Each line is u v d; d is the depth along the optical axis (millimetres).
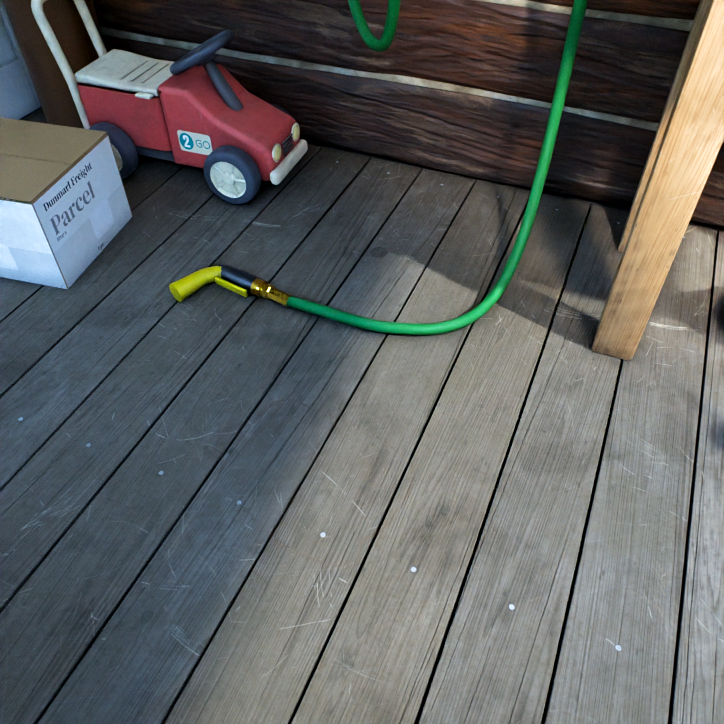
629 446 1069
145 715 795
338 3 1471
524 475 1031
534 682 821
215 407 1125
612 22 1295
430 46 1460
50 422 1103
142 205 1545
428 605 888
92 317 1280
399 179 1624
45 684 819
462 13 1388
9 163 1280
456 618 876
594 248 1432
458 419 1107
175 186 1602
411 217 1512
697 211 1477
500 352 1215
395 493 1030
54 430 1092
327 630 865
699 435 1086
